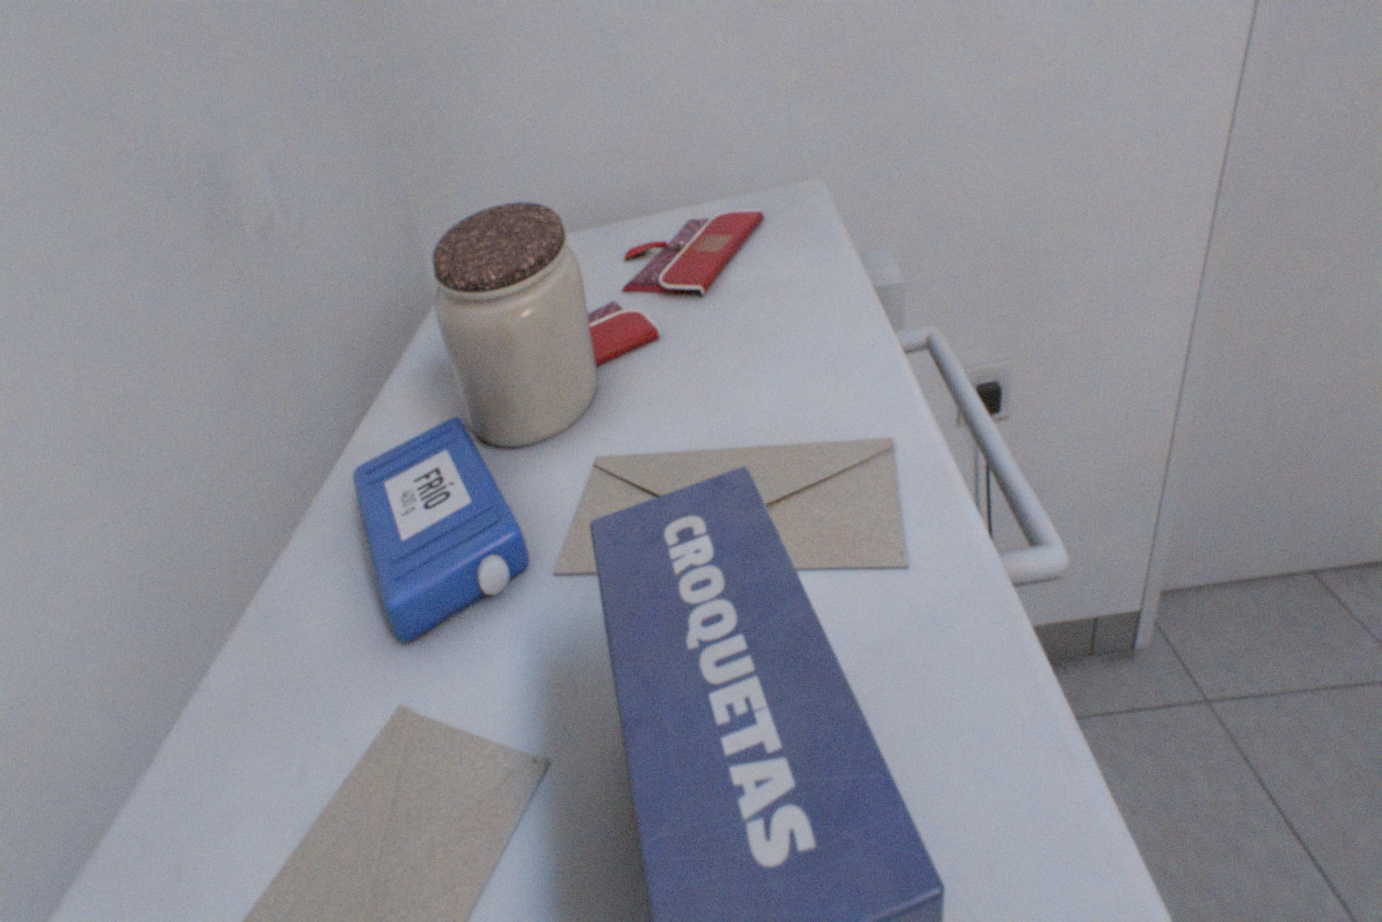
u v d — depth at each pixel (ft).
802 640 0.787
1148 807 3.854
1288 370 4.094
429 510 1.616
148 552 1.744
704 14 3.037
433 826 1.150
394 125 3.251
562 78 3.155
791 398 1.870
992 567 1.321
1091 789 0.994
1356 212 3.711
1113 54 3.078
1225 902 3.480
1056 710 1.090
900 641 1.238
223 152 2.163
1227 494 4.462
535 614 1.468
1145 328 3.615
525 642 1.416
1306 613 4.519
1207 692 4.260
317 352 2.529
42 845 1.439
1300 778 3.825
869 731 0.693
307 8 2.712
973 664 1.175
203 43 2.134
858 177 3.318
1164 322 3.599
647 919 0.982
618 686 0.793
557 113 3.219
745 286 2.436
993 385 3.677
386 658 1.460
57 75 1.657
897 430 1.679
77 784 1.517
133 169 1.829
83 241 1.668
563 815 1.123
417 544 1.523
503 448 1.974
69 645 1.530
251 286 2.220
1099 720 4.260
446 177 3.348
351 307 2.787
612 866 1.047
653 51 3.102
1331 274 3.851
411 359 2.551
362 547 1.764
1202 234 3.406
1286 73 3.434
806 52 3.094
